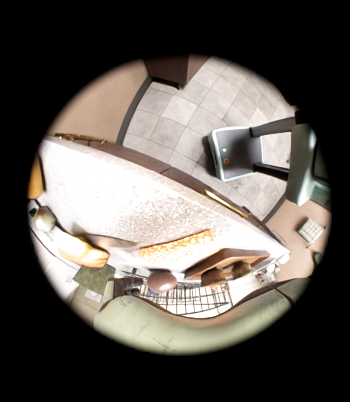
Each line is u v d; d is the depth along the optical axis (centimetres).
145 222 8.6
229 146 52.0
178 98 46.0
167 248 9.5
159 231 9.4
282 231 83.2
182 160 82.2
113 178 6.0
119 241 10.6
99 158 5.4
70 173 5.0
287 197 20.2
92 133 29.4
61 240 5.6
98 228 9.8
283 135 47.8
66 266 9.2
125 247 12.1
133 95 33.1
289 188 17.9
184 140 71.2
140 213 8.0
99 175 5.7
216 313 27.4
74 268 12.7
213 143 53.2
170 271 18.4
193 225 8.9
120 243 10.9
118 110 34.7
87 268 15.0
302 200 13.6
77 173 5.2
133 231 9.5
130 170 6.4
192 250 9.0
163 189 6.7
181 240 9.7
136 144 70.9
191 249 8.9
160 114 55.6
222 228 9.3
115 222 8.8
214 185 96.5
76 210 8.0
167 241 10.4
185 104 50.0
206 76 27.5
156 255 10.0
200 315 25.6
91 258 9.6
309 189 10.8
